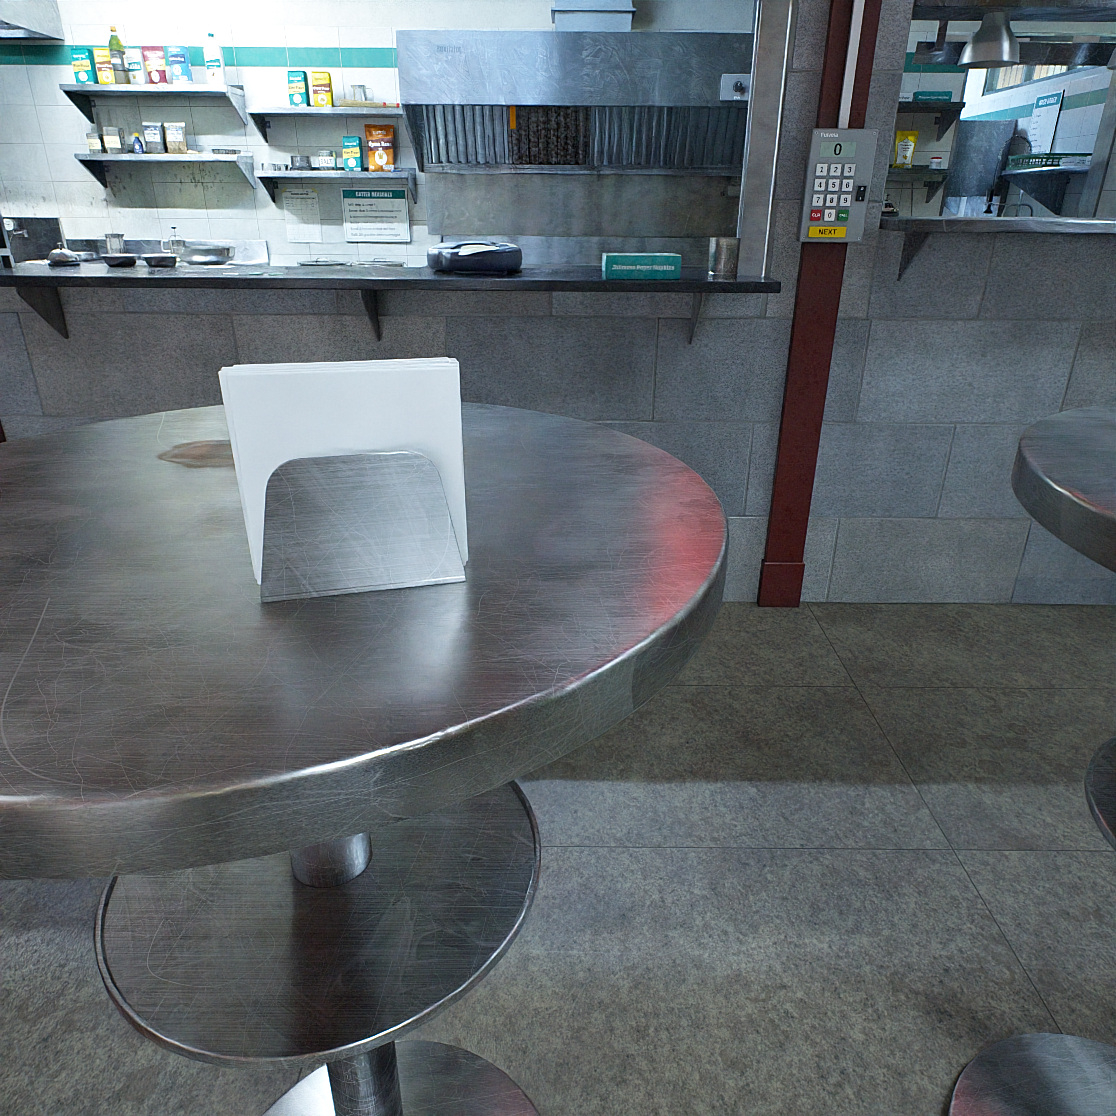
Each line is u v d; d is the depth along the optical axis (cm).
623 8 410.9
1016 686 219.4
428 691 38.1
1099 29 444.6
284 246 491.4
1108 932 145.3
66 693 37.7
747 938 143.5
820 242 216.4
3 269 220.1
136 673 39.3
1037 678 223.1
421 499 46.3
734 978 136.1
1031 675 224.5
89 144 454.1
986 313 226.7
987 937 144.1
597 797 177.2
